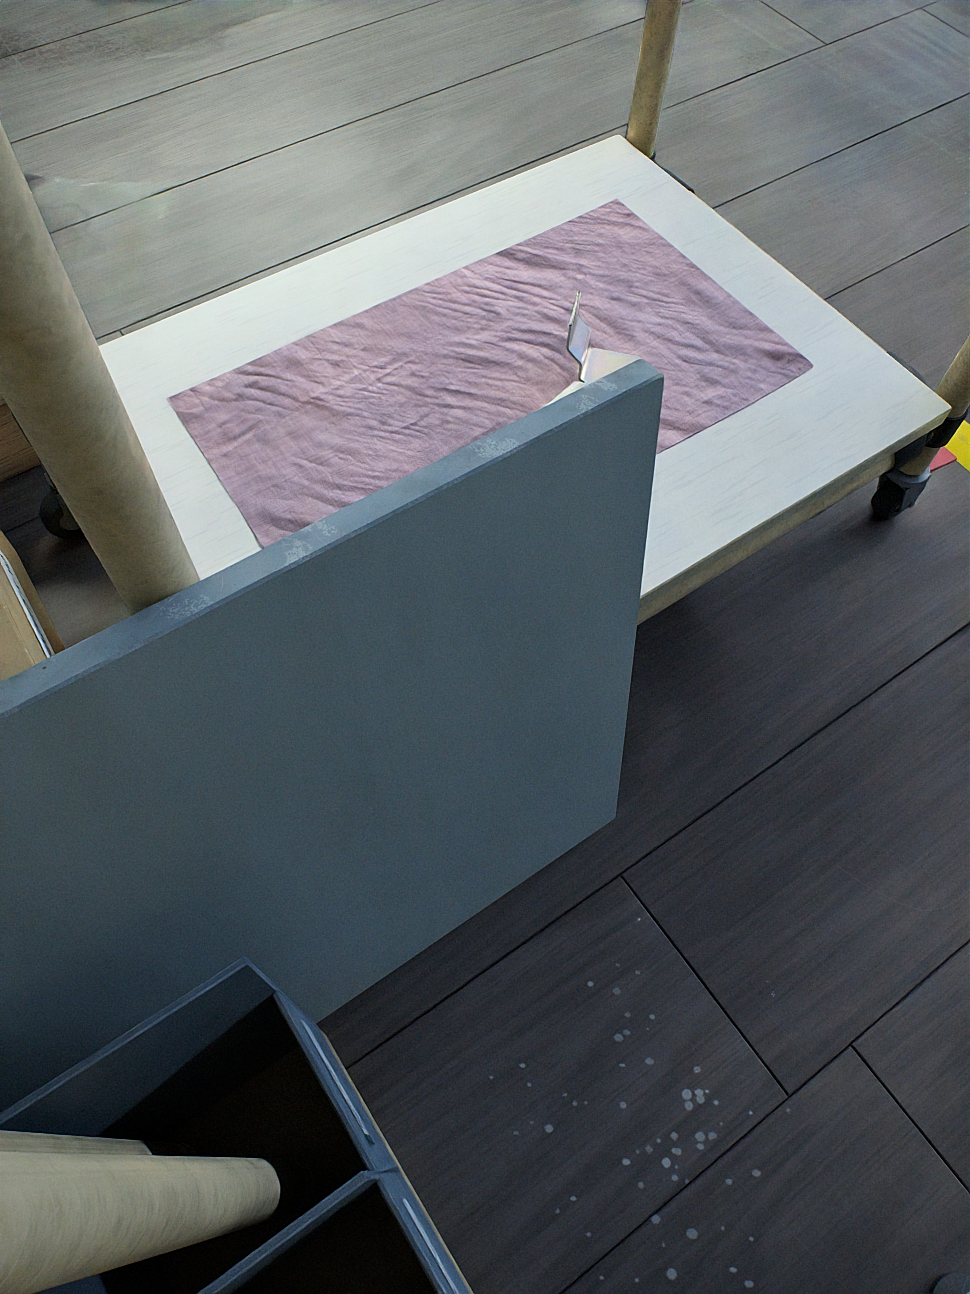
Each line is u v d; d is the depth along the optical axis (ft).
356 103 3.797
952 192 3.624
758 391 2.323
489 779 1.756
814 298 2.502
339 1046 2.056
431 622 1.312
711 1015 2.110
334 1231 1.788
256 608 1.089
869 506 2.843
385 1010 2.096
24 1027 1.391
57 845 1.161
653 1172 1.953
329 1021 2.081
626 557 1.507
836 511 2.830
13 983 1.300
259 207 3.455
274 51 3.969
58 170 3.533
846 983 2.152
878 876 2.278
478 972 2.142
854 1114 2.017
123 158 3.579
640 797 2.362
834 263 3.393
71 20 4.051
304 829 1.484
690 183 3.599
